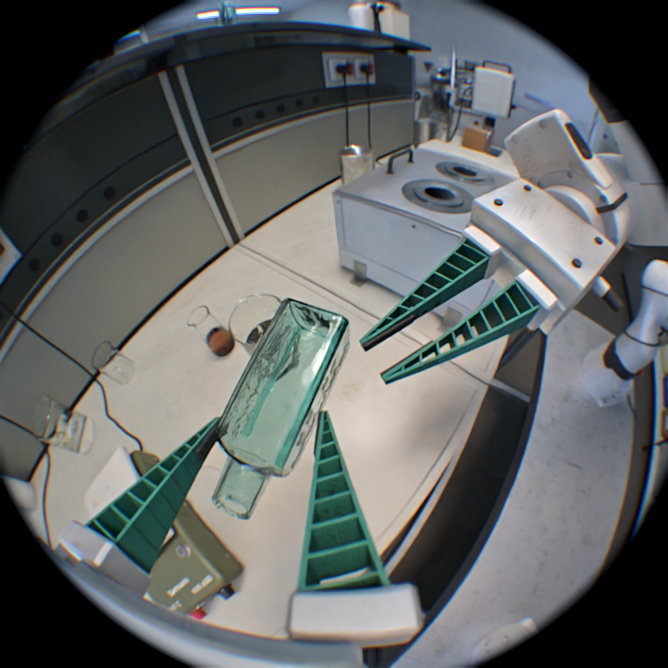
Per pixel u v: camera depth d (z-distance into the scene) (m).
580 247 0.091
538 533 0.301
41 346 0.317
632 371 0.312
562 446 0.394
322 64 0.488
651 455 0.654
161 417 0.417
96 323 0.441
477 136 0.915
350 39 0.494
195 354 0.493
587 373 0.456
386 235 0.411
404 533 0.904
